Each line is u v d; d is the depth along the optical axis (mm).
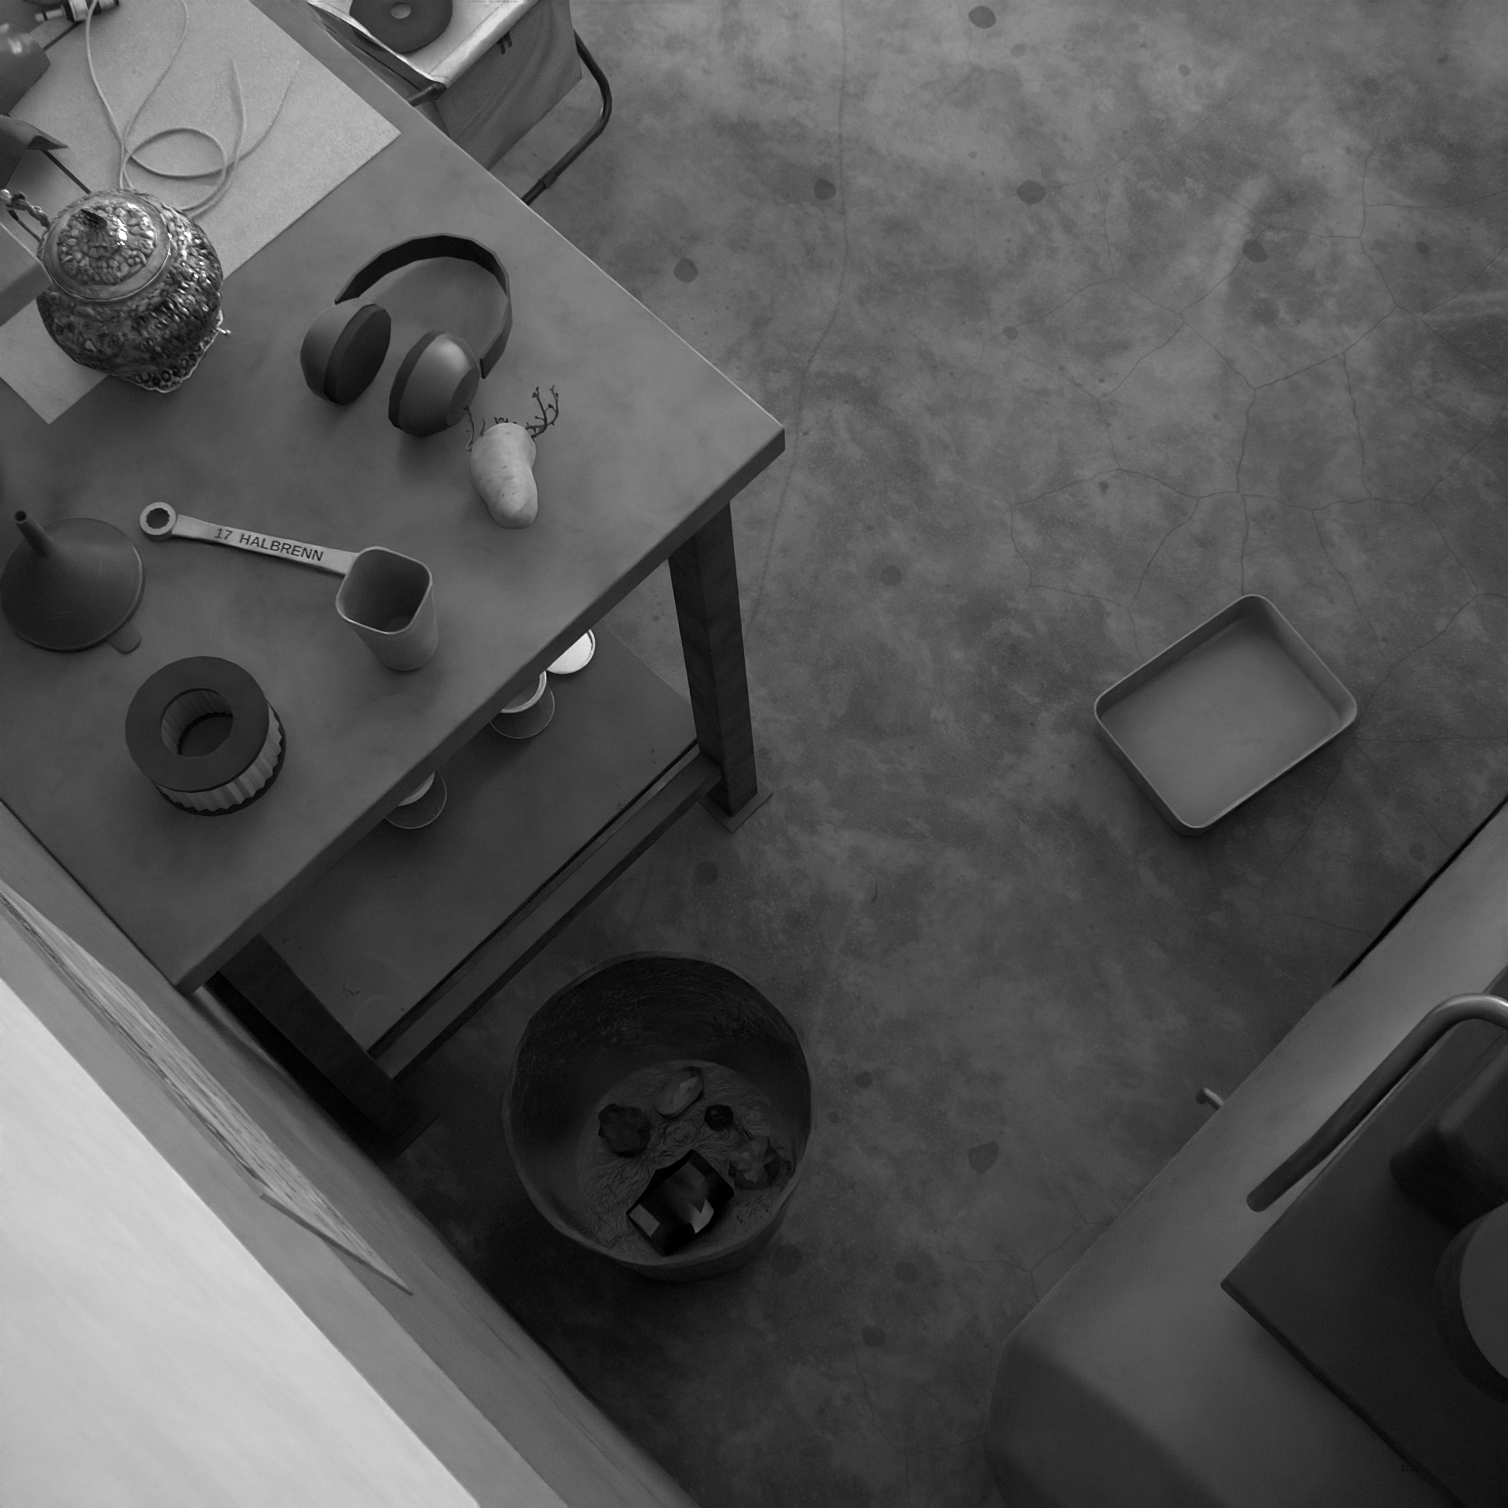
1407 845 2570
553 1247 2441
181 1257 475
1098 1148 2459
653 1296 2418
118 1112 604
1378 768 2605
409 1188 2469
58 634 1735
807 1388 2379
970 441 2774
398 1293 993
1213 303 2833
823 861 2587
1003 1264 2418
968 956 2541
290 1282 628
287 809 1695
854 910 2565
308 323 1847
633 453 1793
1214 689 2642
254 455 1804
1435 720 2623
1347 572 2694
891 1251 2427
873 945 2550
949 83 2965
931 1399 2370
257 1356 451
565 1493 866
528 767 2442
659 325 1835
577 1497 904
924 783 2617
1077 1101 2478
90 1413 281
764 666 2676
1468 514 2716
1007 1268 2416
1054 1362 1836
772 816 2609
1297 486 2737
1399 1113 1764
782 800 2615
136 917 1669
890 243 2880
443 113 2686
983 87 2961
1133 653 2666
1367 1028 1916
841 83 2971
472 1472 628
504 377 1822
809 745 2639
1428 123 2918
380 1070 2263
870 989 2531
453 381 1751
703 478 1783
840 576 2715
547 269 1857
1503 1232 1360
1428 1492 1697
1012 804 2604
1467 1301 1346
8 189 1903
